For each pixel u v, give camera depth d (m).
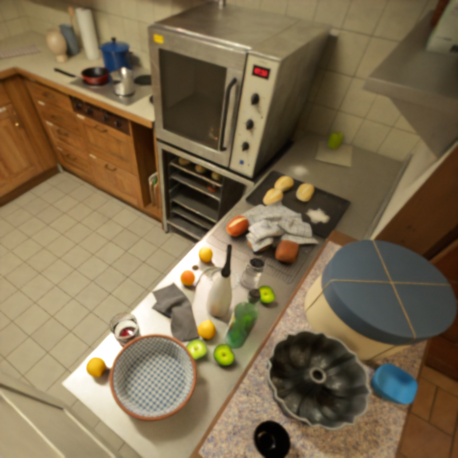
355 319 0.669
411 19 1.129
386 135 1.443
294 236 1.133
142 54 1.945
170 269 2.161
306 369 0.699
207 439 0.679
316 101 1.522
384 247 0.773
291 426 0.697
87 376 0.839
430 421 1.590
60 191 2.656
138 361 0.855
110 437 1.526
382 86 0.712
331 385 0.745
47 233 2.354
